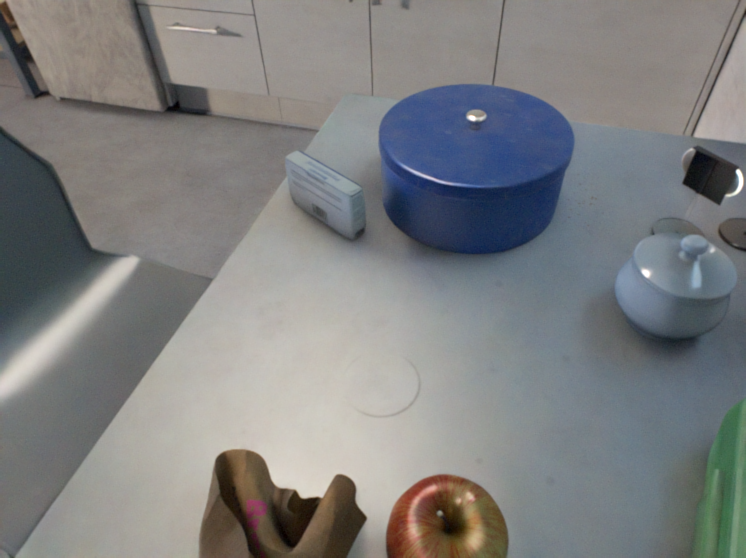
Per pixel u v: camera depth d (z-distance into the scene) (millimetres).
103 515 399
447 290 538
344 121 763
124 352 868
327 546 341
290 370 480
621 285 479
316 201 599
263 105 2156
